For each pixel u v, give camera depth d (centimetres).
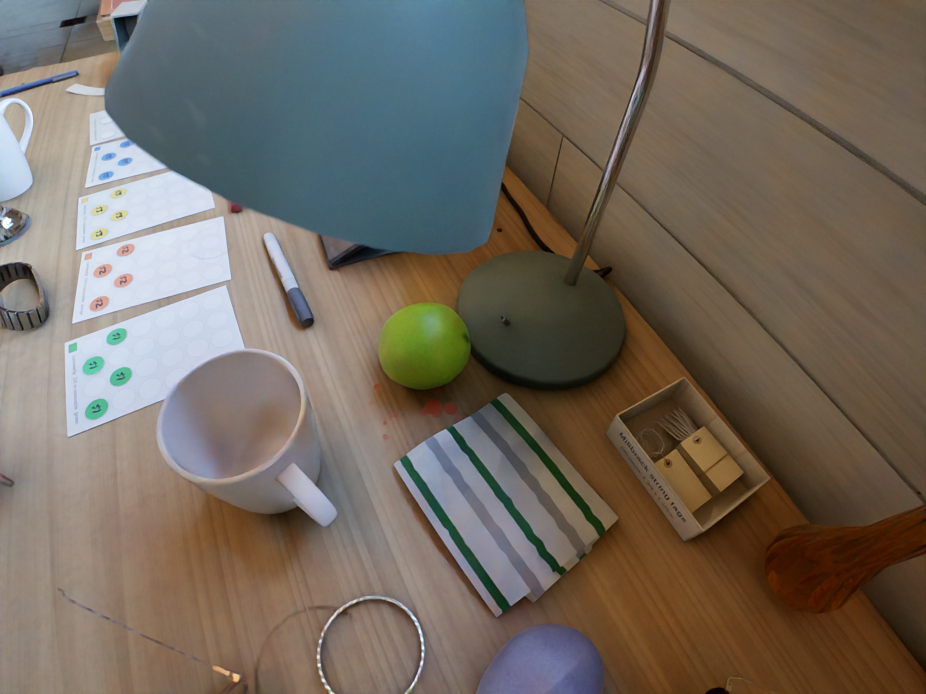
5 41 256.8
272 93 10.5
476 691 23.3
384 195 12.3
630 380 39.6
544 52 46.3
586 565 30.2
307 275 44.1
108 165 53.1
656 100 35.9
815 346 30.5
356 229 12.3
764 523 32.6
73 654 24.1
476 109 13.0
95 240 45.0
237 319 40.3
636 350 41.6
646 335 42.8
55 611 25.3
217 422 29.0
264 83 10.4
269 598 27.4
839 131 24.4
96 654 24.3
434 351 32.7
